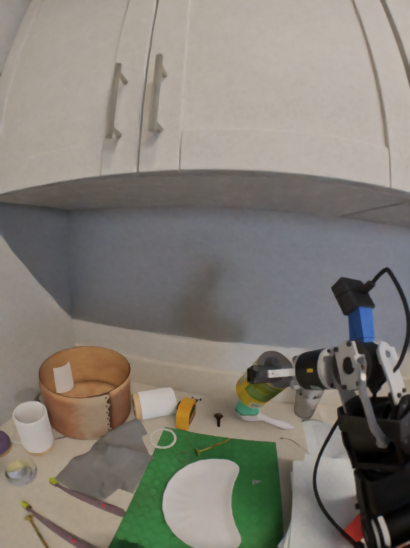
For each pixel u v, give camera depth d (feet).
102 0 0.756
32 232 1.734
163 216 1.970
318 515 0.715
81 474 1.122
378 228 1.598
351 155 0.710
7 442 1.129
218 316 2.025
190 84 0.801
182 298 2.064
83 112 0.917
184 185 1.104
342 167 0.728
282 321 1.914
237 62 0.741
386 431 0.485
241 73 0.750
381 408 0.575
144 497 1.033
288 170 0.778
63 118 0.943
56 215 2.002
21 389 1.630
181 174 0.928
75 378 2.011
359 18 0.530
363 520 0.452
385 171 0.687
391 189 0.703
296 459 1.314
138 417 1.633
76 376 2.015
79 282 2.272
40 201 1.462
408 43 0.484
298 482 0.946
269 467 1.267
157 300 2.117
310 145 0.740
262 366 0.998
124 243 2.089
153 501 1.012
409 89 0.564
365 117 0.676
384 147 0.667
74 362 1.980
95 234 2.137
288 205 1.448
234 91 0.774
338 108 0.697
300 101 0.727
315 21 0.605
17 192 1.106
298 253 1.791
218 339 2.062
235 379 2.032
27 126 0.995
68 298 2.302
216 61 0.757
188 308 2.069
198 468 1.259
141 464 1.277
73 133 0.946
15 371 1.584
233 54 0.735
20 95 0.973
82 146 0.925
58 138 0.967
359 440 0.584
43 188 1.083
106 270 2.177
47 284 1.979
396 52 0.525
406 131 0.621
